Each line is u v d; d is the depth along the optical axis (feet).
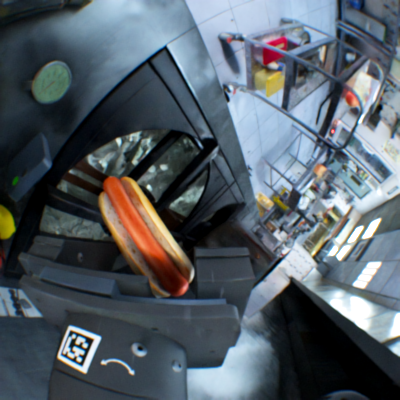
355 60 6.969
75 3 0.338
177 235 2.411
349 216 19.501
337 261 15.705
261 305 4.344
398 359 0.853
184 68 1.047
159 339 0.210
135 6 0.571
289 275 17.912
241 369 2.726
